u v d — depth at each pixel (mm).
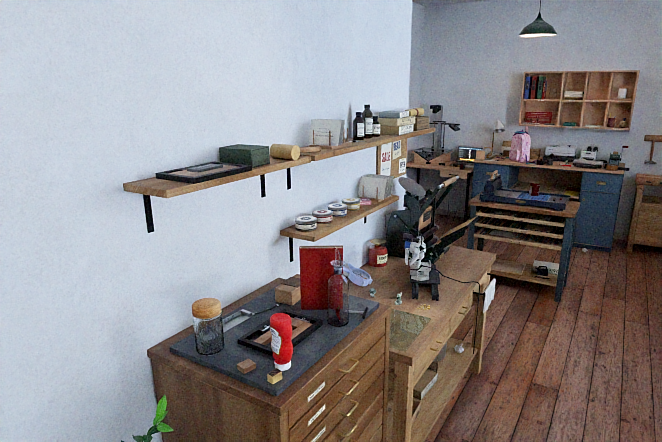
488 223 4483
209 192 1562
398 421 1875
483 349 3251
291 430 1241
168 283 1469
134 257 1349
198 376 1319
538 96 5395
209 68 1483
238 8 1550
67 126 1131
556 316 3699
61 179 1137
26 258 1094
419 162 6094
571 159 5311
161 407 1258
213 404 1315
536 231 3900
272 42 1719
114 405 1362
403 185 2677
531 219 3887
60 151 1126
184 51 1392
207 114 1504
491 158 5628
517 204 3987
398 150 2783
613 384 2855
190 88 1431
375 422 1750
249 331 1465
